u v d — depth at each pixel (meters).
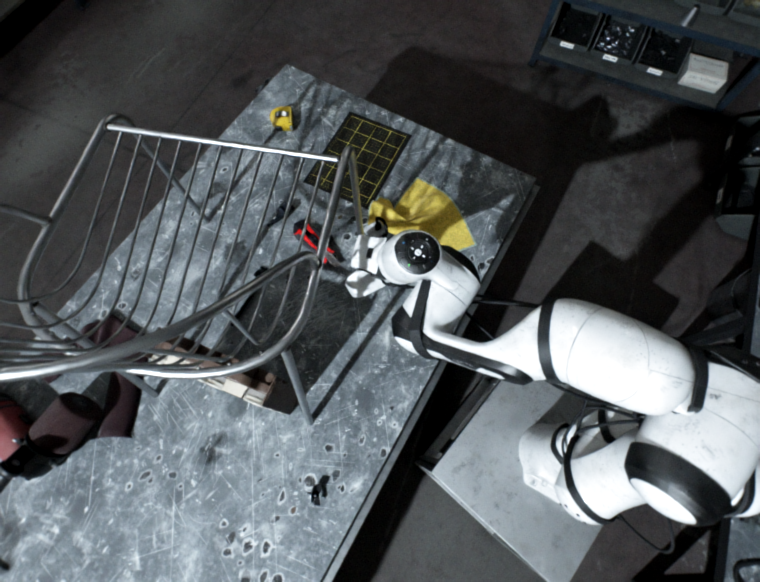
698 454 0.454
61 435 0.919
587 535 1.034
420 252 0.662
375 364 1.077
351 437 1.011
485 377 1.706
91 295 0.702
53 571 0.903
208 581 0.900
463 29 2.665
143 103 2.413
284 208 1.213
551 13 2.243
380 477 1.006
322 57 2.562
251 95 2.444
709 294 2.010
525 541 1.028
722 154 2.320
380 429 1.018
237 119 1.369
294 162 1.308
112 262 1.175
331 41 2.614
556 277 2.035
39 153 2.276
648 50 2.444
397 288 1.155
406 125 1.367
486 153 2.306
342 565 1.586
